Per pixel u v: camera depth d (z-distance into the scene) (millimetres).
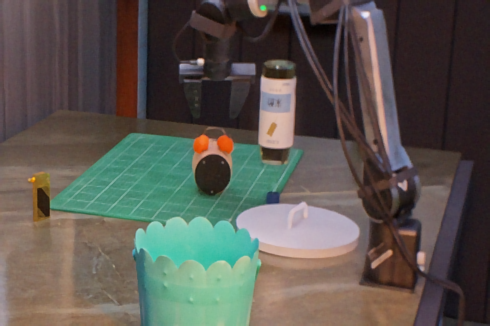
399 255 1781
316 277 1833
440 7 3496
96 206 2166
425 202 2204
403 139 3634
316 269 1866
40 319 1670
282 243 1929
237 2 1914
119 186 2289
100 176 2355
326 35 3661
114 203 2184
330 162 2468
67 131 2719
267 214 2060
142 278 1563
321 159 2490
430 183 2321
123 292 1769
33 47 3245
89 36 3644
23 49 3183
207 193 2231
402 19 3551
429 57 3543
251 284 1553
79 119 2833
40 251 1941
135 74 3886
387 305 1727
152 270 1537
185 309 1521
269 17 3726
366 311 1705
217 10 1938
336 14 1758
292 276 1836
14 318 1673
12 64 3125
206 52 2027
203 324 1524
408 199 1780
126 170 2397
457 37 3496
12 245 1968
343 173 2389
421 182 2328
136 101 3908
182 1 3842
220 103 3867
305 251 1909
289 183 2321
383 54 1762
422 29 3533
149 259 1537
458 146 3568
